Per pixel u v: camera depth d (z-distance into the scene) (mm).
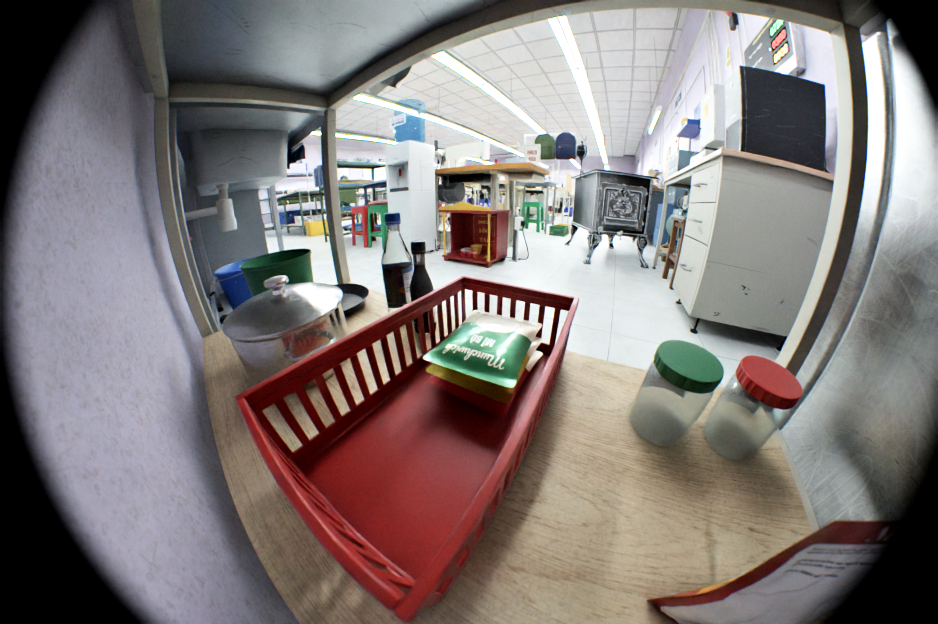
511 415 273
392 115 6199
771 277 550
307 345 278
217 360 303
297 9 177
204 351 316
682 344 226
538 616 75
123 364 87
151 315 185
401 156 1663
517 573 109
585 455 213
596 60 3064
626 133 6962
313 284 364
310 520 69
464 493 178
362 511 149
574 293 1218
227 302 1004
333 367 216
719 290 684
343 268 710
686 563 84
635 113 5088
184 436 145
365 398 260
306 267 734
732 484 132
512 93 4963
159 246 291
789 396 117
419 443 231
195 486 107
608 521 141
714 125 1242
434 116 4773
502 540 137
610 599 78
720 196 598
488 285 405
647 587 78
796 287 491
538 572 108
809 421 155
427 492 177
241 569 74
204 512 92
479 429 253
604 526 137
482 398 282
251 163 626
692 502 133
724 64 1003
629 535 124
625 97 4295
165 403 139
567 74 3758
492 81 4349
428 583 54
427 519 151
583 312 1009
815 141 322
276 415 233
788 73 396
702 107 1410
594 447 222
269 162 686
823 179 337
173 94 189
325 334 306
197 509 86
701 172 757
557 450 224
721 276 668
